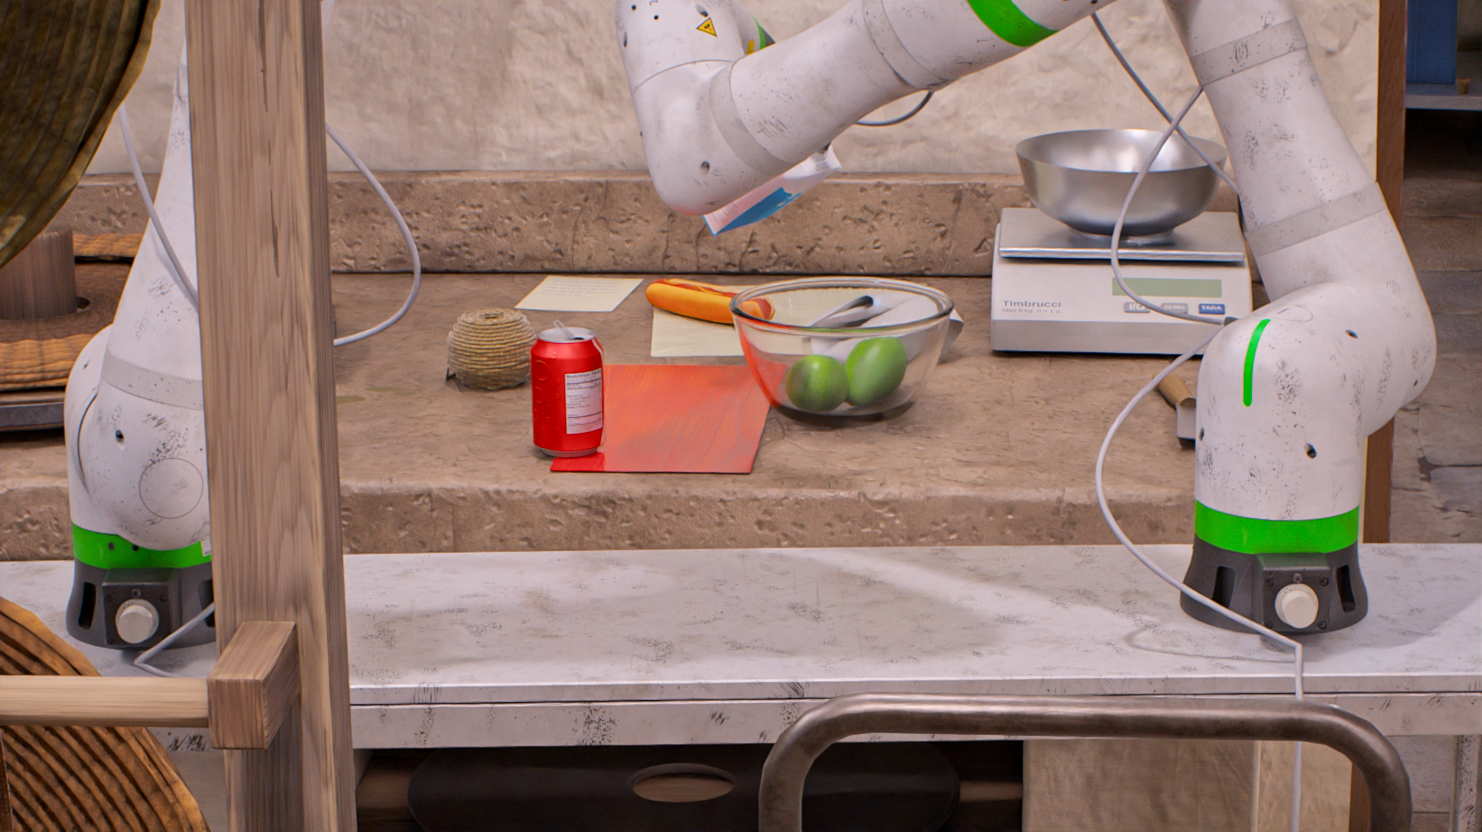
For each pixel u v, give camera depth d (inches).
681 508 135.26
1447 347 277.25
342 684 81.38
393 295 161.69
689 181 128.99
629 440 139.85
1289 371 119.44
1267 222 126.08
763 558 130.13
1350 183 125.49
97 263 157.55
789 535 135.32
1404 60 173.26
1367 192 125.70
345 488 136.02
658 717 119.17
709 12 129.84
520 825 150.25
